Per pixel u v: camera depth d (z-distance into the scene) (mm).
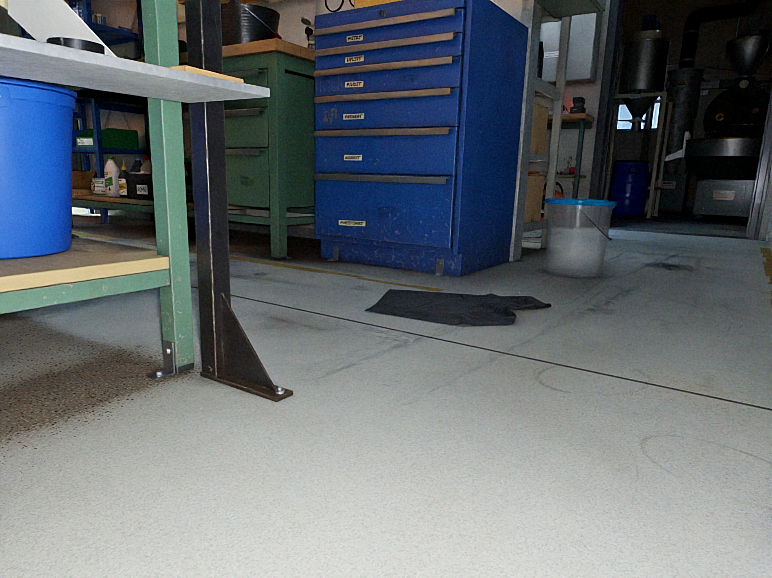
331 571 513
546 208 2917
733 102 6288
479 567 524
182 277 974
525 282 1985
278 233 2286
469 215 2040
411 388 961
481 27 1897
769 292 1925
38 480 647
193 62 860
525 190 2487
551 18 2761
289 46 2143
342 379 993
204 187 896
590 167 4379
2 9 537
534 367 1087
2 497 611
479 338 1273
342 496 633
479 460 722
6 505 597
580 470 705
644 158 8764
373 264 2271
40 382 939
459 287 1859
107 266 859
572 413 877
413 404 894
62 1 584
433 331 1320
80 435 758
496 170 2195
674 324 1453
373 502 623
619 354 1186
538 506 625
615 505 631
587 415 872
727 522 605
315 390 939
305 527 575
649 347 1243
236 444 746
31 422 792
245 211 3405
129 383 946
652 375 1062
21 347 1116
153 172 933
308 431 789
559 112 2797
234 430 786
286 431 787
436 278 2012
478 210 2103
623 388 990
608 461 730
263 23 2446
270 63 2154
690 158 5991
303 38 2935
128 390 916
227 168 2396
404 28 1948
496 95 2088
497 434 798
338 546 547
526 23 2273
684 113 7180
